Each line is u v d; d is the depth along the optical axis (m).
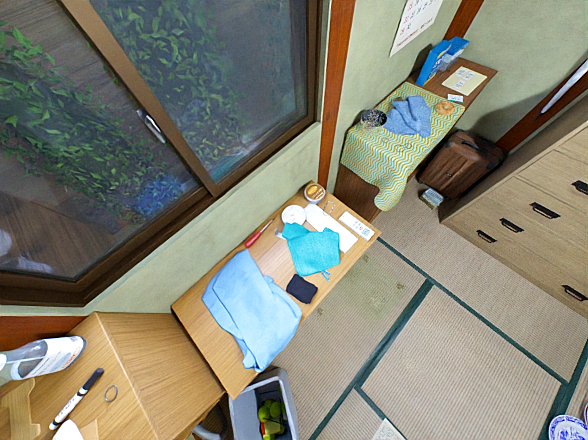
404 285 1.543
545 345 1.336
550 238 1.196
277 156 0.789
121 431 0.482
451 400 1.253
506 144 1.411
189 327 0.859
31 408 0.512
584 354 1.304
